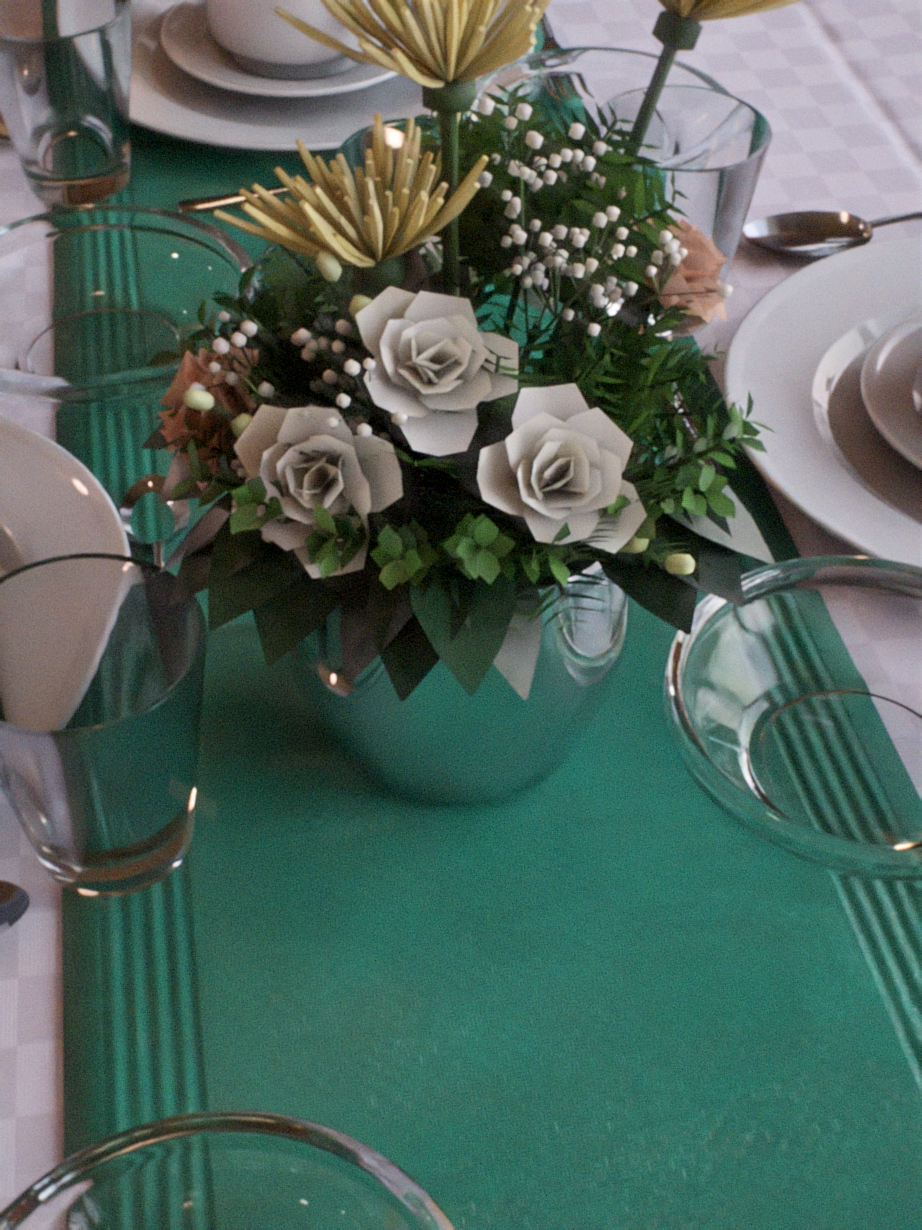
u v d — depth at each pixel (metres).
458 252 0.522
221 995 0.540
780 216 0.874
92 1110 0.510
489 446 0.471
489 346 0.485
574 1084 0.517
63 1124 0.509
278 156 0.926
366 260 0.496
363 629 0.483
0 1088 0.518
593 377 0.501
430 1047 0.526
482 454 0.469
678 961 0.547
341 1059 0.523
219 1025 0.532
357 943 0.554
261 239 0.864
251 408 0.498
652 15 1.061
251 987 0.542
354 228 0.495
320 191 0.475
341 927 0.558
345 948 0.552
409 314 0.481
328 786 0.603
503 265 0.524
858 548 0.665
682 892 0.568
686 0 0.489
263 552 0.491
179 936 0.556
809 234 0.872
